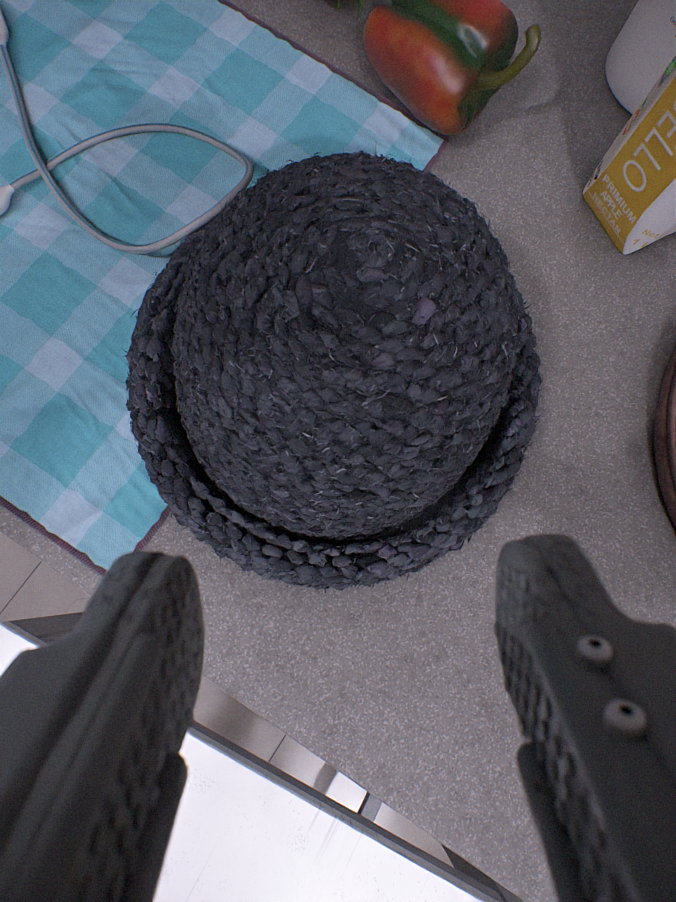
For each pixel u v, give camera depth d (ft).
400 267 0.726
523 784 0.259
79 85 1.238
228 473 0.912
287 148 1.245
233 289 0.760
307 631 1.027
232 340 0.755
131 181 1.195
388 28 1.119
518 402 1.053
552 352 1.190
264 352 0.737
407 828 3.628
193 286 0.829
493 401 0.842
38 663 0.226
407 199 0.816
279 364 0.734
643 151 1.056
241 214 0.819
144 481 1.060
